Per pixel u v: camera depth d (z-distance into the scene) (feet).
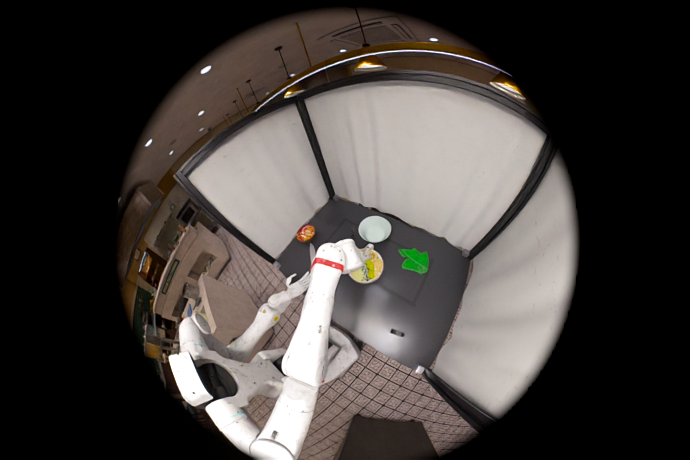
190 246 4.527
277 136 1.861
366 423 1.720
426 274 2.241
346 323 2.098
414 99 0.964
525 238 0.694
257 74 2.395
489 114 0.499
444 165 1.453
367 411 2.337
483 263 1.666
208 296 2.733
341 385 3.100
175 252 3.623
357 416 2.071
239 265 6.785
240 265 6.768
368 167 2.409
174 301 3.567
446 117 0.911
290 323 4.636
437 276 2.166
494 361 0.448
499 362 0.383
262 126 1.529
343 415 2.324
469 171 1.225
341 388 3.030
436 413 1.583
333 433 1.763
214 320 2.224
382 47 0.792
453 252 2.309
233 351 1.154
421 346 1.619
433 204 2.114
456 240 2.234
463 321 1.443
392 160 1.983
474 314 1.283
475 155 1.007
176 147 2.752
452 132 1.019
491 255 1.464
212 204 1.455
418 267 2.251
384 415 2.115
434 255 2.387
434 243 2.514
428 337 1.667
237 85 2.346
